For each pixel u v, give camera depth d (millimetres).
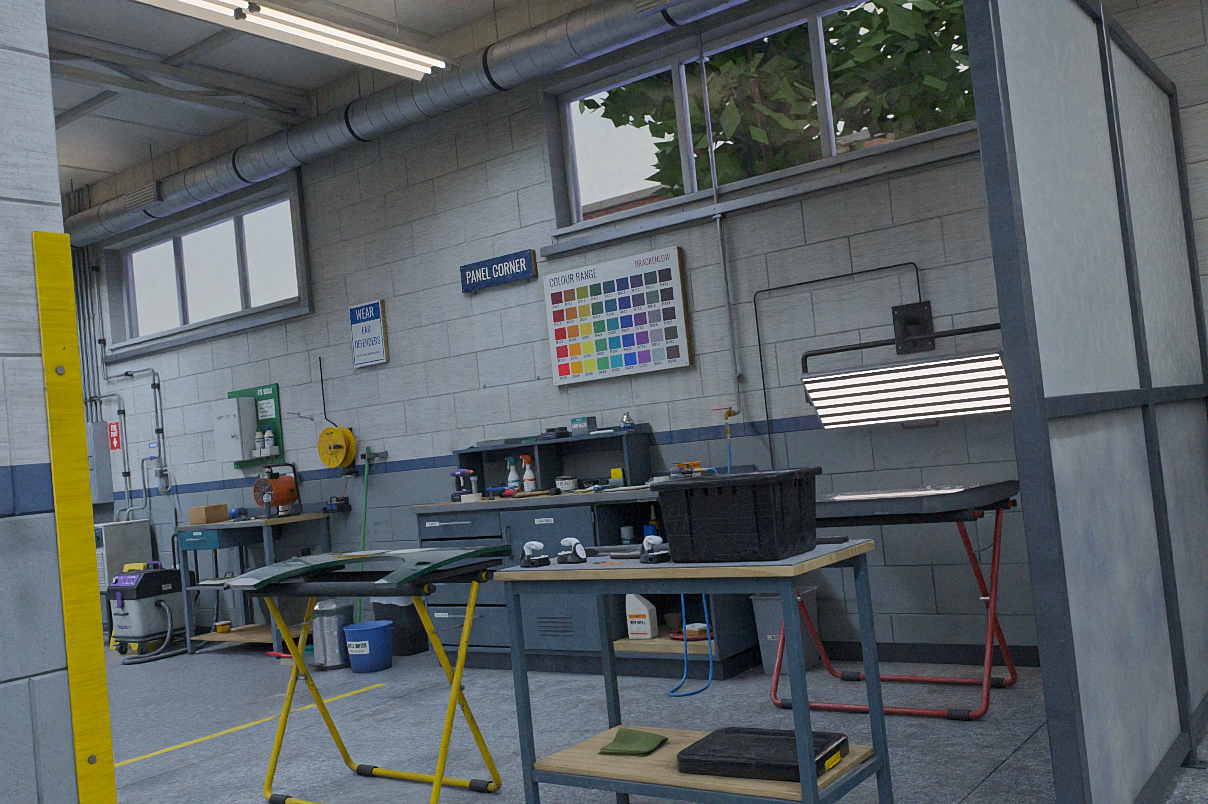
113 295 9040
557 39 5726
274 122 7190
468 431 6639
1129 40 3662
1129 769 2740
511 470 6244
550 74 6184
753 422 5483
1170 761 3021
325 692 5742
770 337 5413
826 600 5276
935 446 4938
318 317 7433
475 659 5984
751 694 4734
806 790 2567
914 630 5021
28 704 1496
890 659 5086
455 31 6607
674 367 5702
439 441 6788
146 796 4106
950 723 3979
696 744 2946
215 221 8308
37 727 1502
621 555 3063
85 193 9153
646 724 4409
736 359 5530
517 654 3088
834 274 5202
